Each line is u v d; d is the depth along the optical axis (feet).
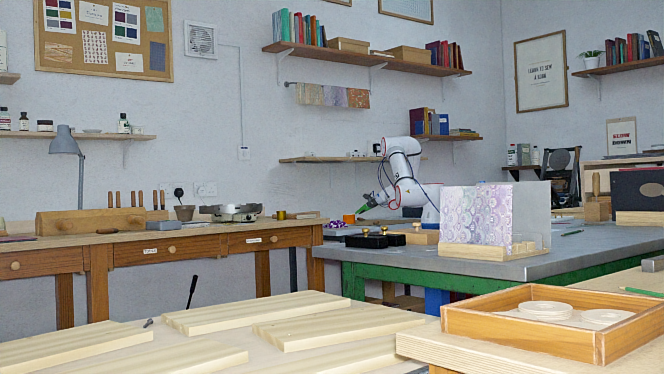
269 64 12.094
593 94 15.333
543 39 16.403
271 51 11.998
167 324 4.015
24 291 9.029
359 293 5.246
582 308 2.656
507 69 17.389
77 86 9.631
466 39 16.393
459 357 2.195
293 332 3.452
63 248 7.405
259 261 11.379
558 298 2.744
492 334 2.227
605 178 8.127
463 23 16.328
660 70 14.012
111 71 9.959
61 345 3.345
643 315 2.130
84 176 9.658
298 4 12.627
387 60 13.317
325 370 2.716
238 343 3.468
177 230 8.286
